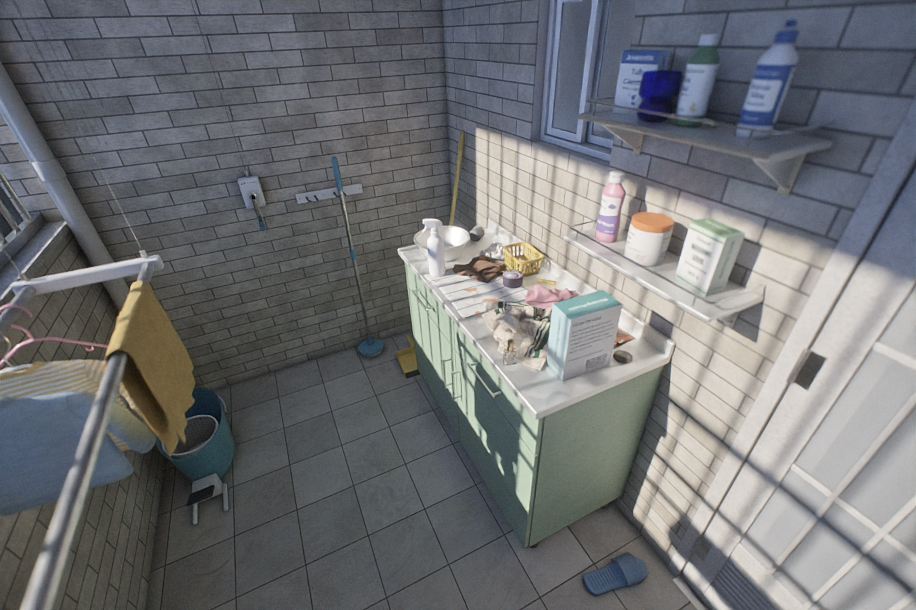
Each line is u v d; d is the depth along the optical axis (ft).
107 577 4.404
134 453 5.740
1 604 3.113
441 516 5.740
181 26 5.263
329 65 6.171
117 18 4.983
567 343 3.645
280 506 5.935
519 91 5.260
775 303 3.125
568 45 4.595
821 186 2.670
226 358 7.751
